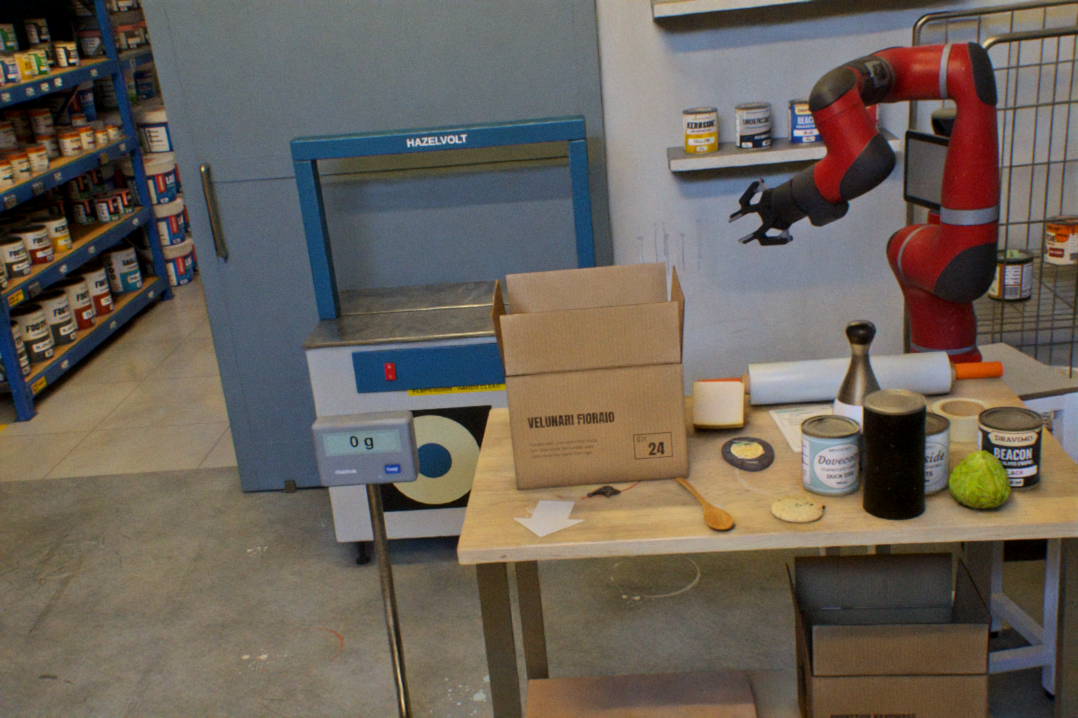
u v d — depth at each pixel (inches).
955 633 92.86
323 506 171.20
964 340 107.58
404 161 158.92
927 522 81.21
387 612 112.10
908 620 104.15
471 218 161.28
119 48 270.49
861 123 82.36
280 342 169.03
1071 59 152.81
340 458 105.91
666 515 85.16
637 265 94.92
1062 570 83.38
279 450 174.76
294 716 125.89
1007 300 135.88
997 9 145.44
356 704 126.68
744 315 166.39
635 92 156.62
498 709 89.24
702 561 147.28
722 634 132.41
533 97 155.28
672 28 153.66
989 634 93.51
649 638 132.86
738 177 159.77
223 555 160.35
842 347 167.28
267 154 159.68
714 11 152.71
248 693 130.55
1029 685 120.58
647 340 86.39
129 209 266.98
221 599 149.66
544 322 85.87
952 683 94.89
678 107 157.01
